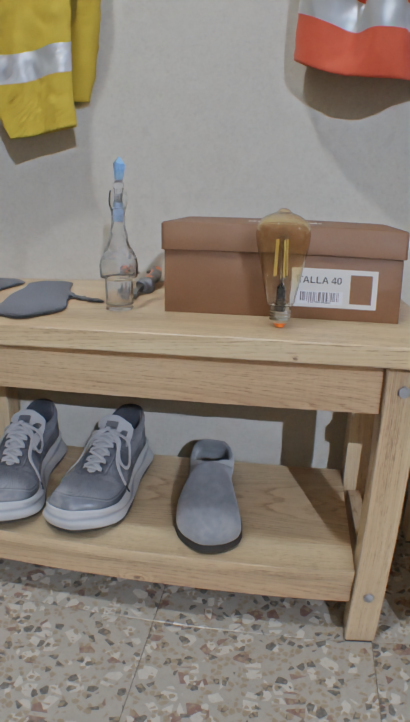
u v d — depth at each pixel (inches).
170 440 41.84
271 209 35.77
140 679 26.31
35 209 38.29
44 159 37.13
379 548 26.79
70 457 39.97
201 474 32.64
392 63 27.33
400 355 22.85
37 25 31.35
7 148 37.29
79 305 29.95
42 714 23.64
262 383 25.71
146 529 31.46
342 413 39.04
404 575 34.49
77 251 38.71
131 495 33.70
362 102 32.81
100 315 27.56
